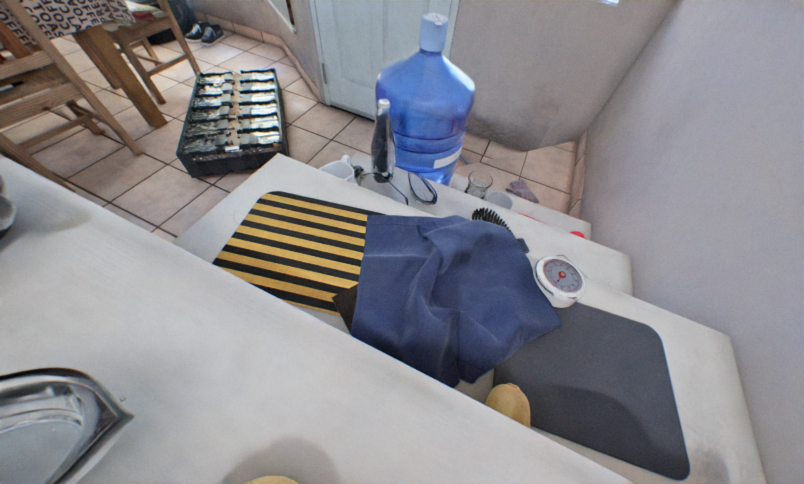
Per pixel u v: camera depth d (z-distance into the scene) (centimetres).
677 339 37.4
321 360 16.0
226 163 153.8
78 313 16.4
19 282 17.1
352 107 205.2
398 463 13.7
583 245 68.0
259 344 16.3
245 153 151.7
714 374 35.1
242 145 151.0
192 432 13.7
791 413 30.0
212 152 145.7
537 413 30.6
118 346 15.6
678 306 49.3
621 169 92.1
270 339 16.5
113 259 18.5
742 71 57.2
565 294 36.1
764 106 48.8
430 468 13.7
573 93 140.9
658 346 36.2
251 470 13.1
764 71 51.9
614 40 120.4
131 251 18.9
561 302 36.7
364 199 46.9
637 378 33.7
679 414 32.1
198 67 210.1
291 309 18.2
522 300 37.5
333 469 13.4
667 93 83.1
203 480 12.7
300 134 190.2
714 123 59.0
